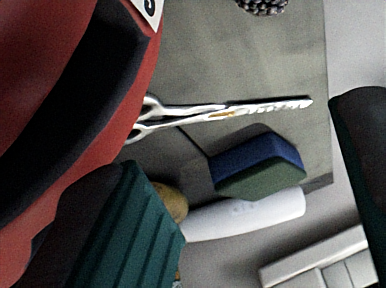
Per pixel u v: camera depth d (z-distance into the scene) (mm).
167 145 328
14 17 74
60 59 86
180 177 395
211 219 475
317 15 261
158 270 80
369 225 57
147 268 76
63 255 64
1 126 77
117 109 111
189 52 240
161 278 80
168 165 360
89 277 62
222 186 370
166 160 350
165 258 84
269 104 329
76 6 88
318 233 679
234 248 664
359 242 644
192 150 354
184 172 388
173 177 388
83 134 105
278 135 406
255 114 345
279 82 315
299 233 678
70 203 74
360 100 80
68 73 111
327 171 605
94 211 71
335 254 635
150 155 330
